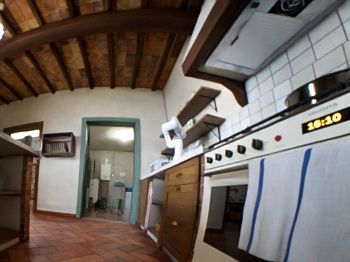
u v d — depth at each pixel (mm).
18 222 1342
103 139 4995
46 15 889
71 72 2079
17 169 1296
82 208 2964
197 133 1091
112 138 4760
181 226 854
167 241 1078
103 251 1257
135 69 1642
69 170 2821
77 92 2584
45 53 1596
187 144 1446
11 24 978
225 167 404
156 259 1054
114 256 1148
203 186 623
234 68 345
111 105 2403
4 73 2031
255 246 204
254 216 220
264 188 188
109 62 1675
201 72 518
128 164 6005
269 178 170
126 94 2265
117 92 2318
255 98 351
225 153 376
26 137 1175
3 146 1003
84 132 2632
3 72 1997
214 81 525
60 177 2894
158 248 1297
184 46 877
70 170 2815
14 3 693
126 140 4712
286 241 118
